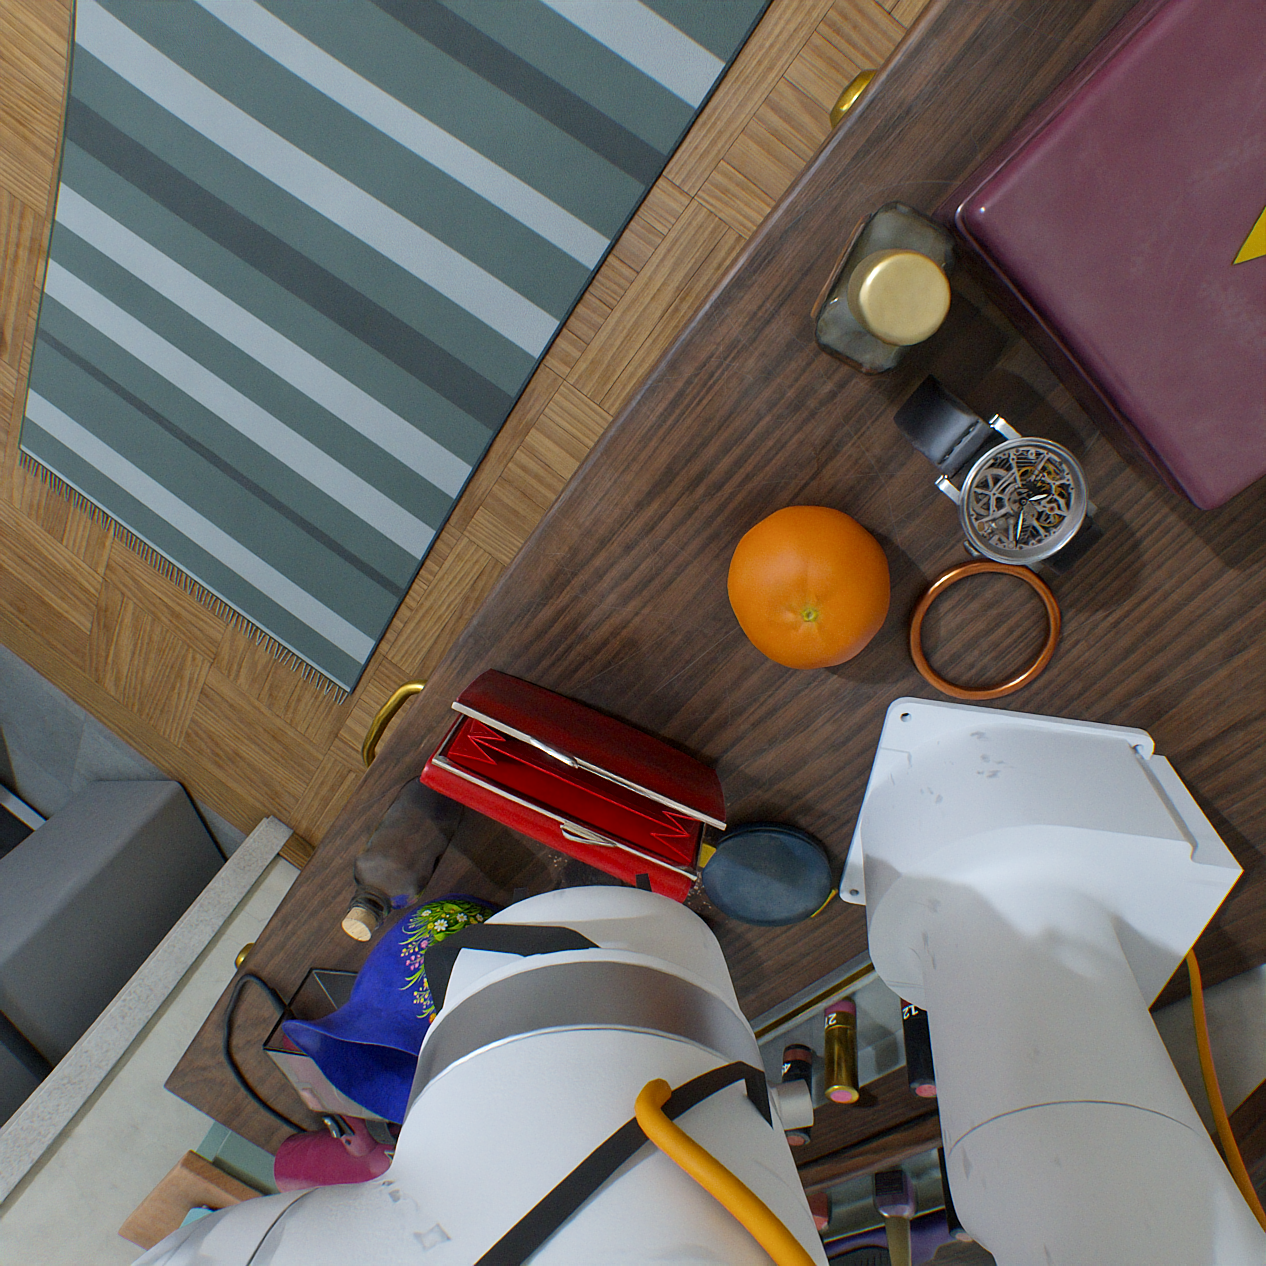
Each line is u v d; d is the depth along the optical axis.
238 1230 0.099
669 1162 0.097
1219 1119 0.226
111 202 1.037
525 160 0.904
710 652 0.348
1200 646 0.293
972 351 0.263
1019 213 0.182
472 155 0.913
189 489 1.261
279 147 0.952
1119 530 0.280
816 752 0.361
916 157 0.236
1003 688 0.318
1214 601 0.283
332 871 0.488
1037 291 0.191
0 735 1.776
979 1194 0.197
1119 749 0.308
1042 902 0.260
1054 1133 0.190
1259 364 0.185
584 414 1.062
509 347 1.031
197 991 1.291
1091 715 0.320
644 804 0.321
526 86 0.859
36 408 1.251
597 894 0.192
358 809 0.452
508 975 0.145
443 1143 0.109
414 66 0.871
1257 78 0.159
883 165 0.240
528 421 1.084
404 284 1.016
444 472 1.144
